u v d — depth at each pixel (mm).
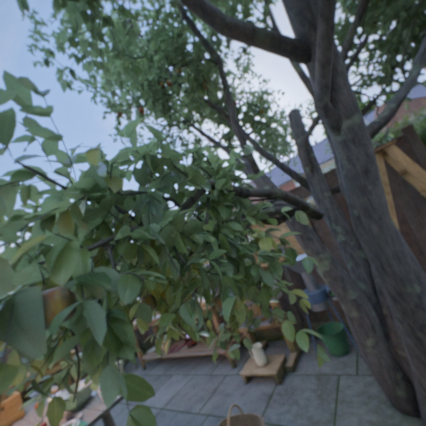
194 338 1280
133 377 421
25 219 997
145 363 4286
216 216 926
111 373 344
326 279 1711
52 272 318
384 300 1548
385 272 1074
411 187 2224
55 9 1152
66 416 1592
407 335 1133
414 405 1443
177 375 3269
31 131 448
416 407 1438
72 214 462
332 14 832
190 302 675
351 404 1695
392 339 1520
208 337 1300
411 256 1039
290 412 1839
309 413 1761
